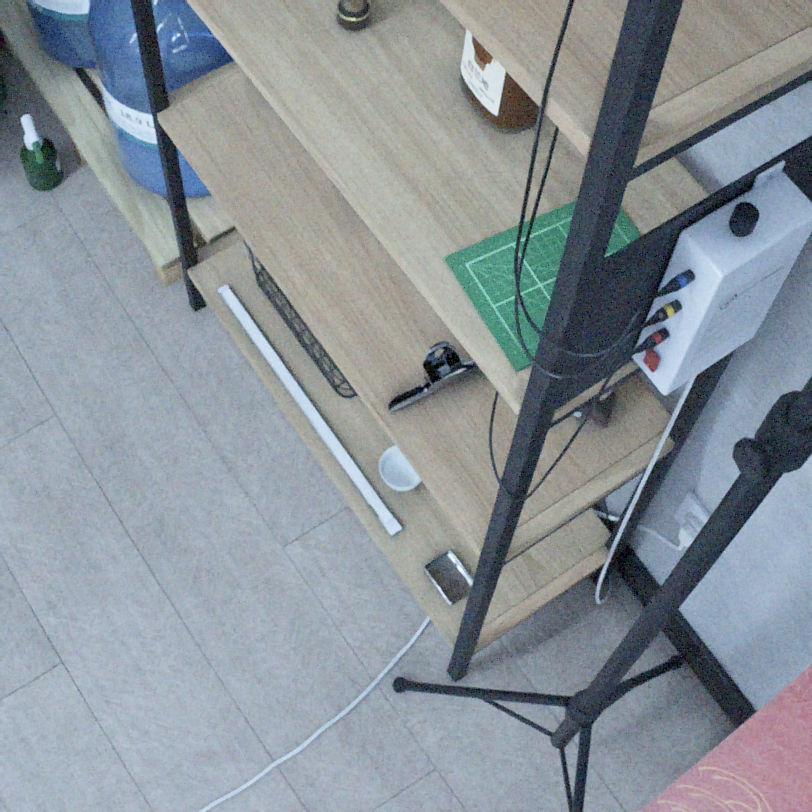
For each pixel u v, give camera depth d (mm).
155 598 2004
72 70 2300
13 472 2085
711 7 843
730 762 1214
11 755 1884
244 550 2043
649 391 1569
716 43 828
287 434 2132
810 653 1619
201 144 1706
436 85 1282
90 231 2290
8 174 2340
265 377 2018
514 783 1898
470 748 1920
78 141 2229
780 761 1126
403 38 1308
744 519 967
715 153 1246
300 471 2104
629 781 1903
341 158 1239
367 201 1218
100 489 2079
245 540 2051
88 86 2434
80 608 1991
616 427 1547
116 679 1945
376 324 1596
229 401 2154
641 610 2022
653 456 1392
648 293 1018
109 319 2213
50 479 2082
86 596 2000
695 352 1049
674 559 1853
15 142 2373
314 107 1265
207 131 1716
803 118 1096
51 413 2133
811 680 955
